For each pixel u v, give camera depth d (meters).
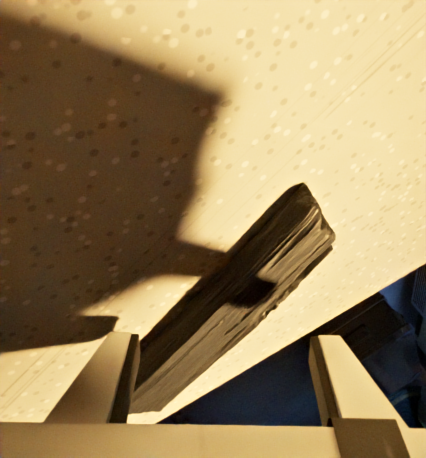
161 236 0.132
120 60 0.093
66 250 0.120
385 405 0.120
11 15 0.080
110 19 0.087
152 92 0.101
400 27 0.119
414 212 0.185
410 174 0.166
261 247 0.145
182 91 0.104
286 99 0.118
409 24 0.119
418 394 3.650
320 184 0.147
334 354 0.137
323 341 0.142
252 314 0.158
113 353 0.136
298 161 0.136
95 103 0.097
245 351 0.202
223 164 0.124
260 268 0.146
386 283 0.218
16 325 0.130
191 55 0.099
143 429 0.078
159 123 0.107
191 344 0.156
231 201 0.134
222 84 0.107
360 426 0.077
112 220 0.120
